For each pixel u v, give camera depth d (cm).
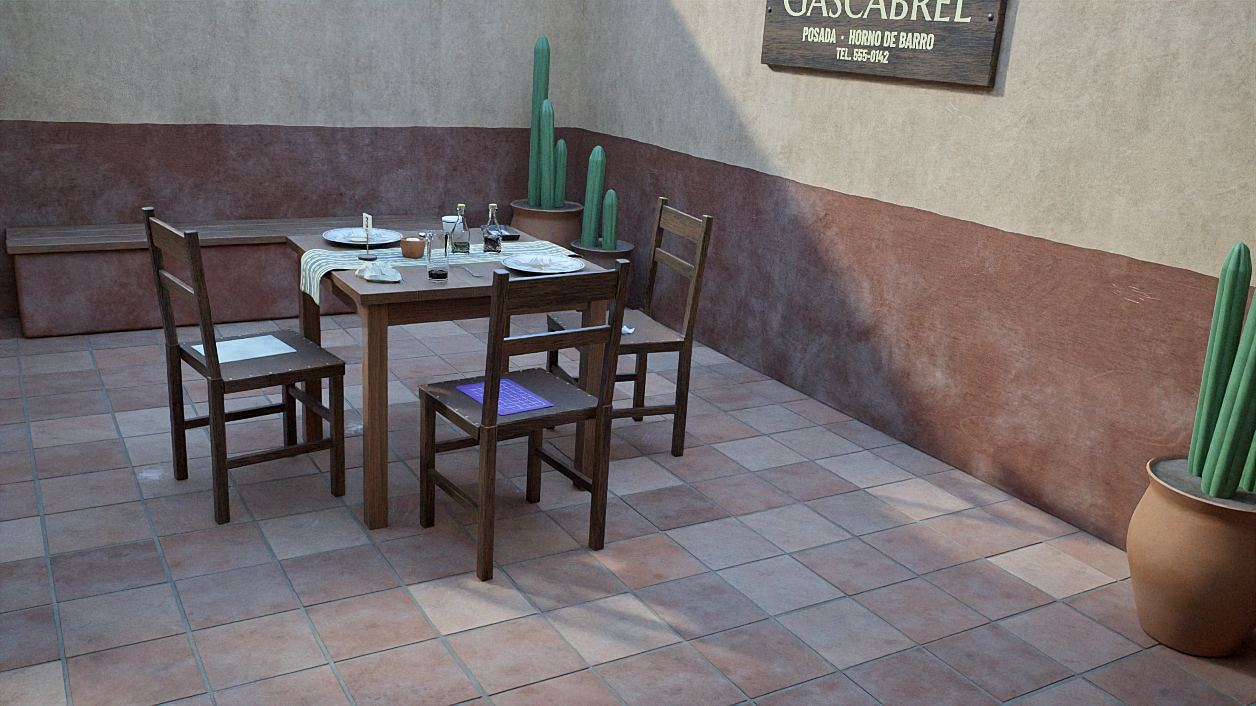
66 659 254.0
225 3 519.0
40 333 482.5
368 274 315.1
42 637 261.5
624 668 264.5
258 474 359.5
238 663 256.5
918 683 266.4
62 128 499.0
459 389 316.6
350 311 553.7
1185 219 317.2
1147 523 285.4
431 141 591.1
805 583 311.5
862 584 313.0
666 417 437.2
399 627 275.8
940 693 262.9
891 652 279.1
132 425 393.4
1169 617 284.3
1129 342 336.8
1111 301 340.9
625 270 294.2
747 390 476.8
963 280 392.2
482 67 593.9
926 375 412.6
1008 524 359.0
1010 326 376.0
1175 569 277.0
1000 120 371.2
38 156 497.3
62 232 495.6
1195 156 312.8
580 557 318.0
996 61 368.5
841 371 454.3
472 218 616.5
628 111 582.6
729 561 321.5
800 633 285.2
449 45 580.9
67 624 267.5
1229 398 270.3
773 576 314.4
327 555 309.5
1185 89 313.4
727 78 503.2
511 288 275.5
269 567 300.8
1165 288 324.7
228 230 523.3
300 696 245.6
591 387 352.5
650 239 575.8
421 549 316.5
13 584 283.9
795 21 452.5
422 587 295.6
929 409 412.9
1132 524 292.8
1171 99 317.4
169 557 302.8
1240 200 302.8
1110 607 309.2
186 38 514.7
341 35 550.8
